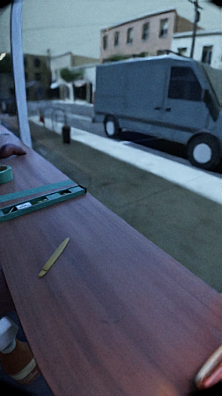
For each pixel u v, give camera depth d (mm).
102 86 6303
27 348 377
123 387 219
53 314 309
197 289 365
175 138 4610
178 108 4321
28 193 682
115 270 402
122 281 378
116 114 6093
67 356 252
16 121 9768
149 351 264
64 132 5514
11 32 1140
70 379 224
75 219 557
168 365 245
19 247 445
